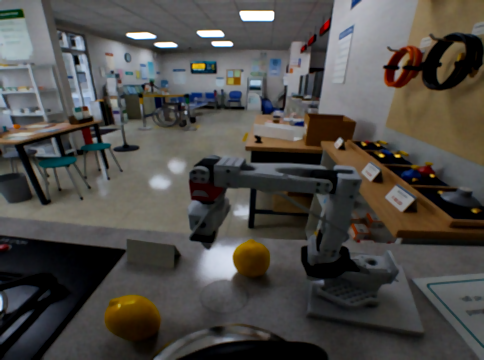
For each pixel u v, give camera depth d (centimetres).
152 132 523.4
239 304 36.6
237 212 207.5
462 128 72.3
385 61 129.1
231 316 34.4
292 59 717.3
